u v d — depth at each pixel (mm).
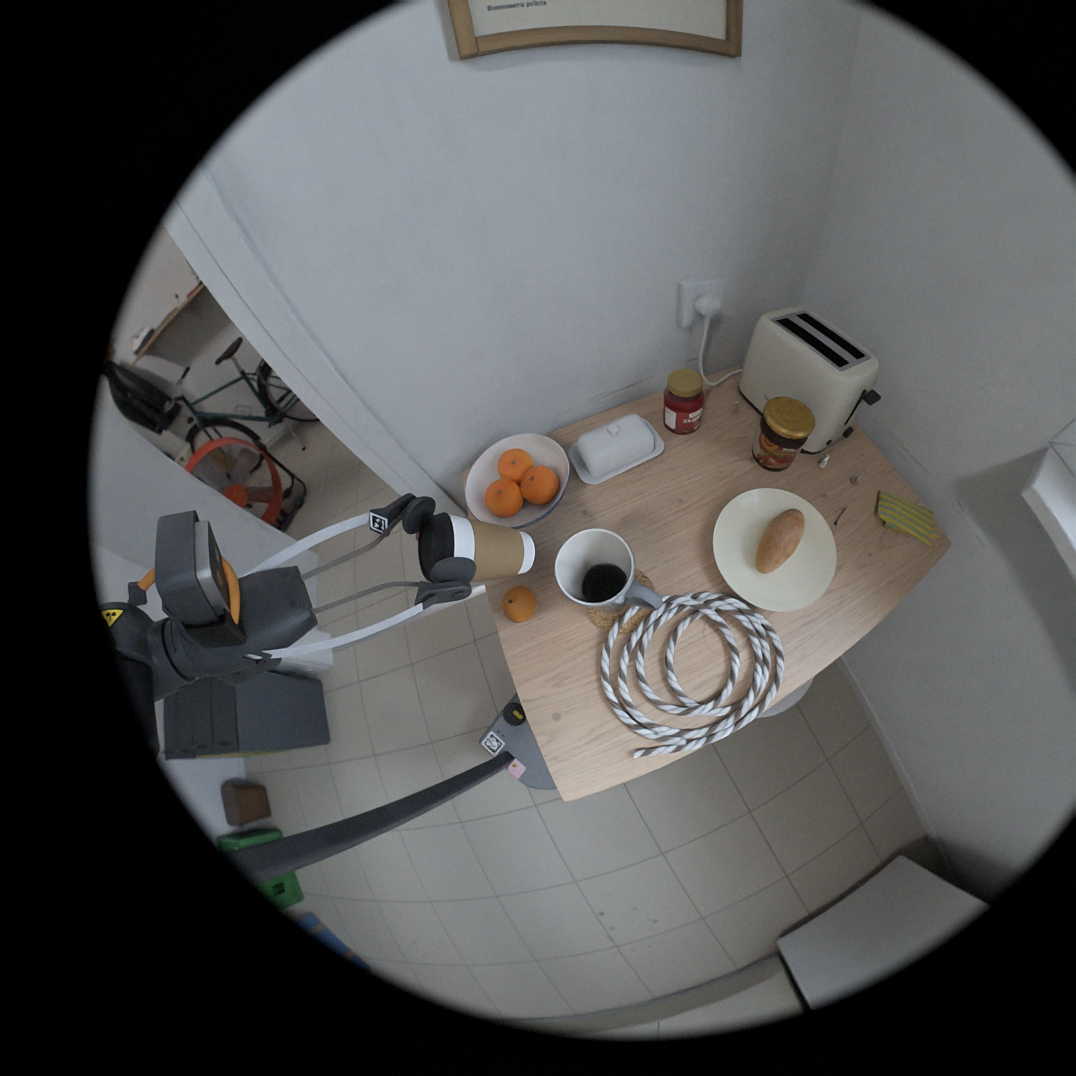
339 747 818
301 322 243
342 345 300
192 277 663
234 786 463
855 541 457
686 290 466
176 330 760
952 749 480
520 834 718
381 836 639
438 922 460
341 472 1593
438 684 1002
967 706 442
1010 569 336
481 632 1111
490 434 556
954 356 342
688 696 368
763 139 285
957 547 445
